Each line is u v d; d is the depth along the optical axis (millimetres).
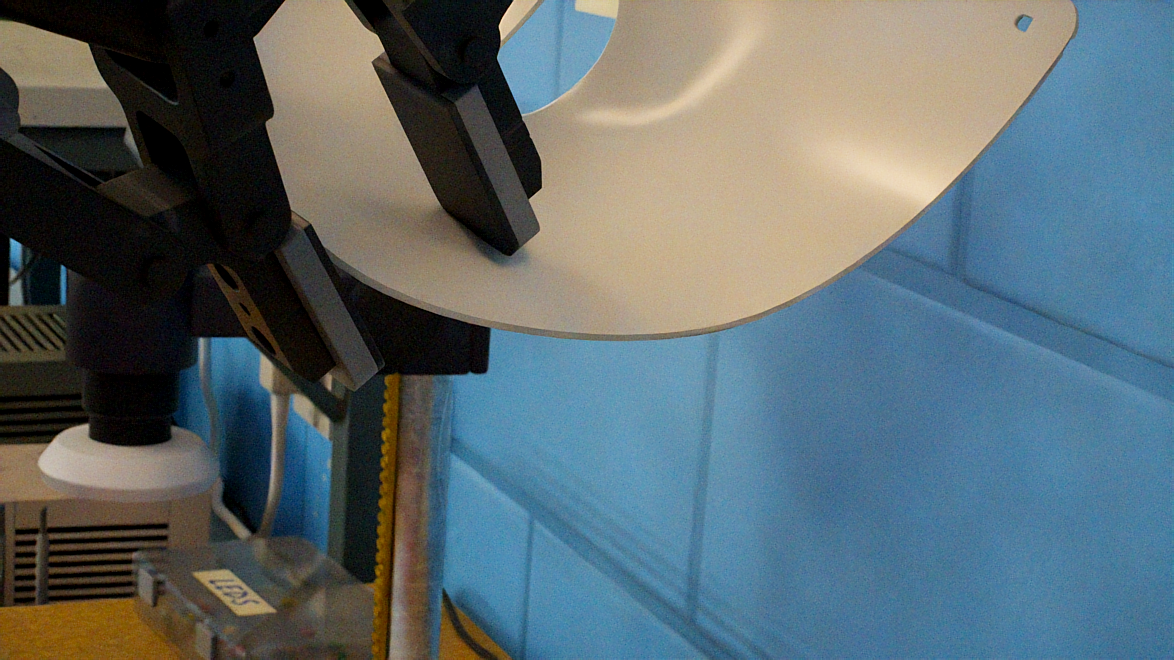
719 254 472
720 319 454
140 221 390
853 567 1025
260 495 1827
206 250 407
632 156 491
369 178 459
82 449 1048
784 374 1077
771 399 1088
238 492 1880
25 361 1708
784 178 483
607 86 495
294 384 1463
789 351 1072
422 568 1106
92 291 1031
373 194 454
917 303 975
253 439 1840
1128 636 853
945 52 478
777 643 1088
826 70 490
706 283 464
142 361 1035
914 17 484
